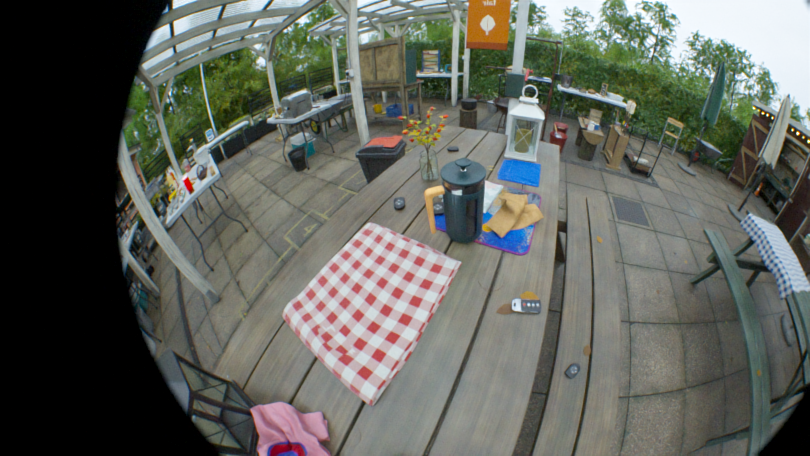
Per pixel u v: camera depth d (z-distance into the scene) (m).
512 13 17.266
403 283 0.441
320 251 0.472
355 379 0.233
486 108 4.479
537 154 1.030
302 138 2.204
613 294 0.736
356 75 1.789
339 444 0.121
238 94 5.479
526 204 0.692
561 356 0.549
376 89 2.923
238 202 1.462
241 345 0.172
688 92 3.061
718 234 1.015
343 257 0.469
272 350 0.214
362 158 1.606
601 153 3.024
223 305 0.564
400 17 3.349
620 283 1.239
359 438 0.148
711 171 3.259
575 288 0.769
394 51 2.426
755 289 0.872
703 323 0.847
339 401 0.198
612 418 0.335
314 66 11.455
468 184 0.430
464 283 0.464
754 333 0.331
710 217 1.890
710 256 0.935
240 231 1.158
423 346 0.335
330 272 0.424
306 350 0.255
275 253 1.123
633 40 15.010
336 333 0.308
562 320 0.659
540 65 4.093
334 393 0.207
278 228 1.327
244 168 2.116
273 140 3.080
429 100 4.986
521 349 0.345
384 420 0.196
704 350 0.672
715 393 0.367
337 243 0.506
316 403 0.173
